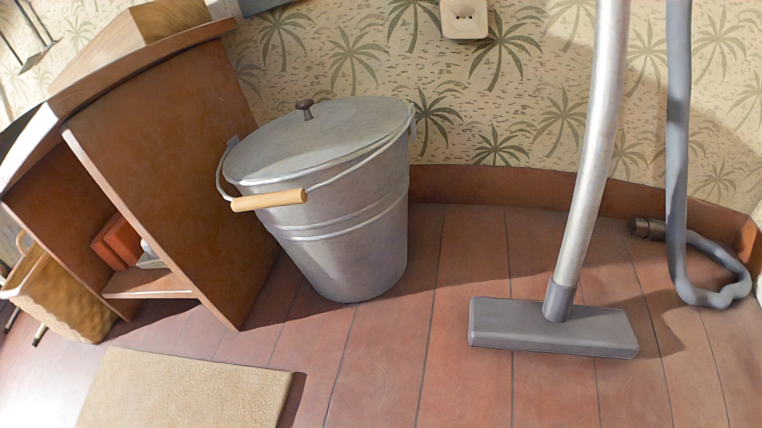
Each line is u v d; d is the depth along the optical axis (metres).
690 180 0.403
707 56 0.204
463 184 0.583
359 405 0.433
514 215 0.588
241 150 0.342
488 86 0.402
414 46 0.365
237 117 0.430
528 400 0.395
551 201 0.564
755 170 0.303
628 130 0.383
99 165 0.228
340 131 0.299
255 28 0.343
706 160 0.352
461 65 0.380
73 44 0.279
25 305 0.454
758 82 0.183
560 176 0.509
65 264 0.432
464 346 0.454
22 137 0.152
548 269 0.502
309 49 0.383
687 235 0.454
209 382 0.483
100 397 0.514
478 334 0.409
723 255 0.421
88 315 0.562
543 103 0.401
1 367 0.753
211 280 0.453
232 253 0.494
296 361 0.488
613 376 0.386
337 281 0.471
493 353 0.440
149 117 0.271
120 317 0.657
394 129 0.296
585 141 0.239
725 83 0.220
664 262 0.470
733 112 0.249
